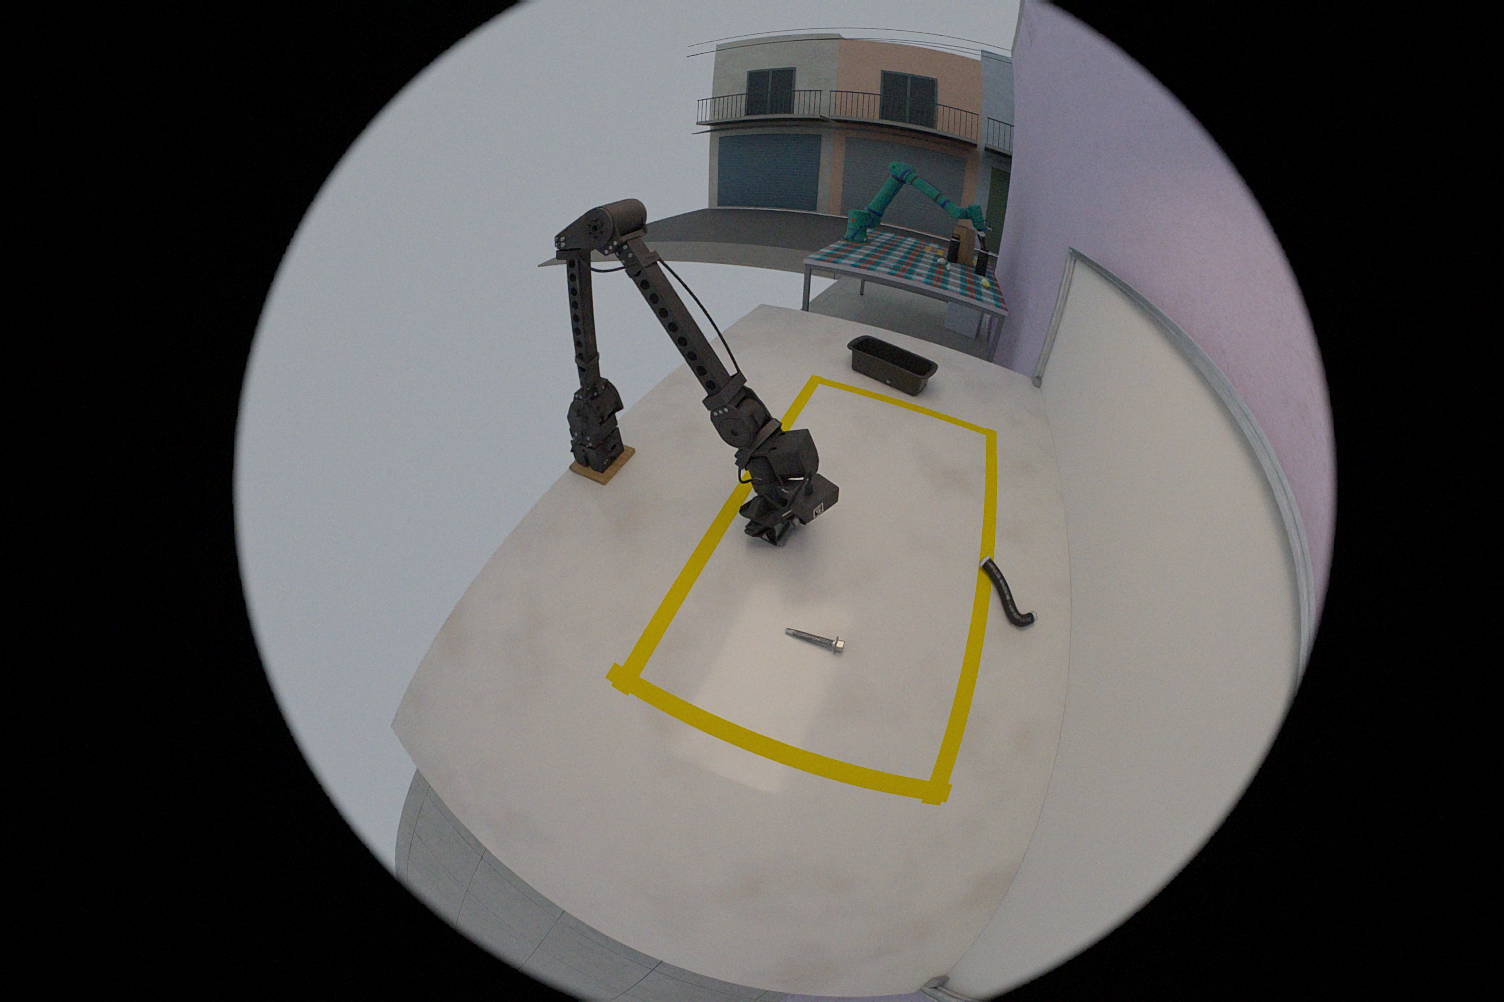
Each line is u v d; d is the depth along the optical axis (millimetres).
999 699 532
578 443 803
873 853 362
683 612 644
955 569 720
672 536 751
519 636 568
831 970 167
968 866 315
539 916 368
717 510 801
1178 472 369
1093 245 849
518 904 371
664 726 503
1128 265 606
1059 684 534
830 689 562
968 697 541
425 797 585
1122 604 456
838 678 575
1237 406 193
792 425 996
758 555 732
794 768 470
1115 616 465
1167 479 402
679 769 456
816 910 285
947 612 656
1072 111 621
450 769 334
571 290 568
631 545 730
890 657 600
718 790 438
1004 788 413
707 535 757
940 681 566
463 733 401
